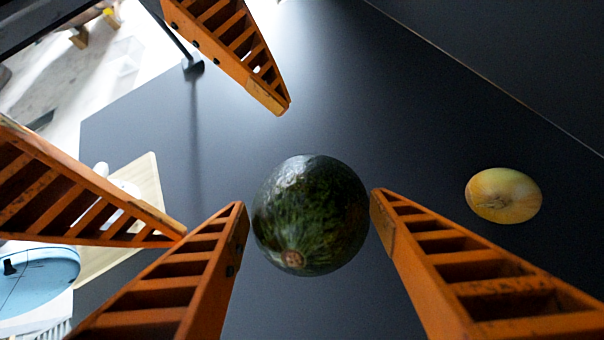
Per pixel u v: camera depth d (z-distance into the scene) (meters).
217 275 0.062
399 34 0.469
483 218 0.291
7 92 2.468
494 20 0.318
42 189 0.068
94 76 2.132
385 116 0.392
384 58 0.450
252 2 2.025
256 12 1.935
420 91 0.397
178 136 0.493
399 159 0.352
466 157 0.330
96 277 0.389
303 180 0.079
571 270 0.249
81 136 0.581
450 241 0.064
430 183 0.326
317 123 0.420
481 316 0.052
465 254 0.057
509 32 0.309
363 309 0.280
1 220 0.064
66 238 0.069
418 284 0.059
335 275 0.303
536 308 0.051
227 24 0.101
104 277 0.385
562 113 0.304
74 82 2.178
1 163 0.070
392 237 0.073
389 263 0.295
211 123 0.486
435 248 0.065
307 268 0.070
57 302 1.167
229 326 0.307
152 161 0.463
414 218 0.072
